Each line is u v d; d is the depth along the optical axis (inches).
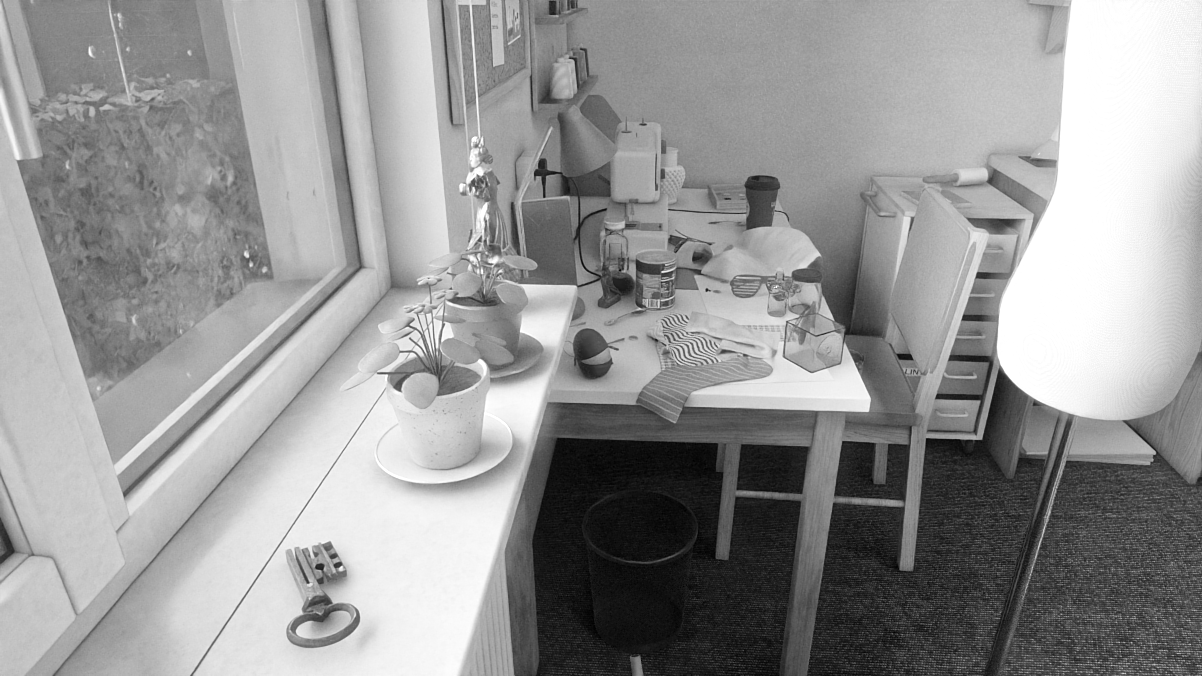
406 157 46.76
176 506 28.09
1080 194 37.80
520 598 64.66
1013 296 42.33
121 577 25.17
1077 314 37.68
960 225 67.61
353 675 22.47
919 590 77.82
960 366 94.67
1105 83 34.51
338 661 22.94
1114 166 35.48
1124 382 37.11
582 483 94.69
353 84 43.09
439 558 27.04
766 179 84.26
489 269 43.95
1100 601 76.03
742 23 96.45
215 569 26.50
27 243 21.01
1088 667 68.72
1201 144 33.27
